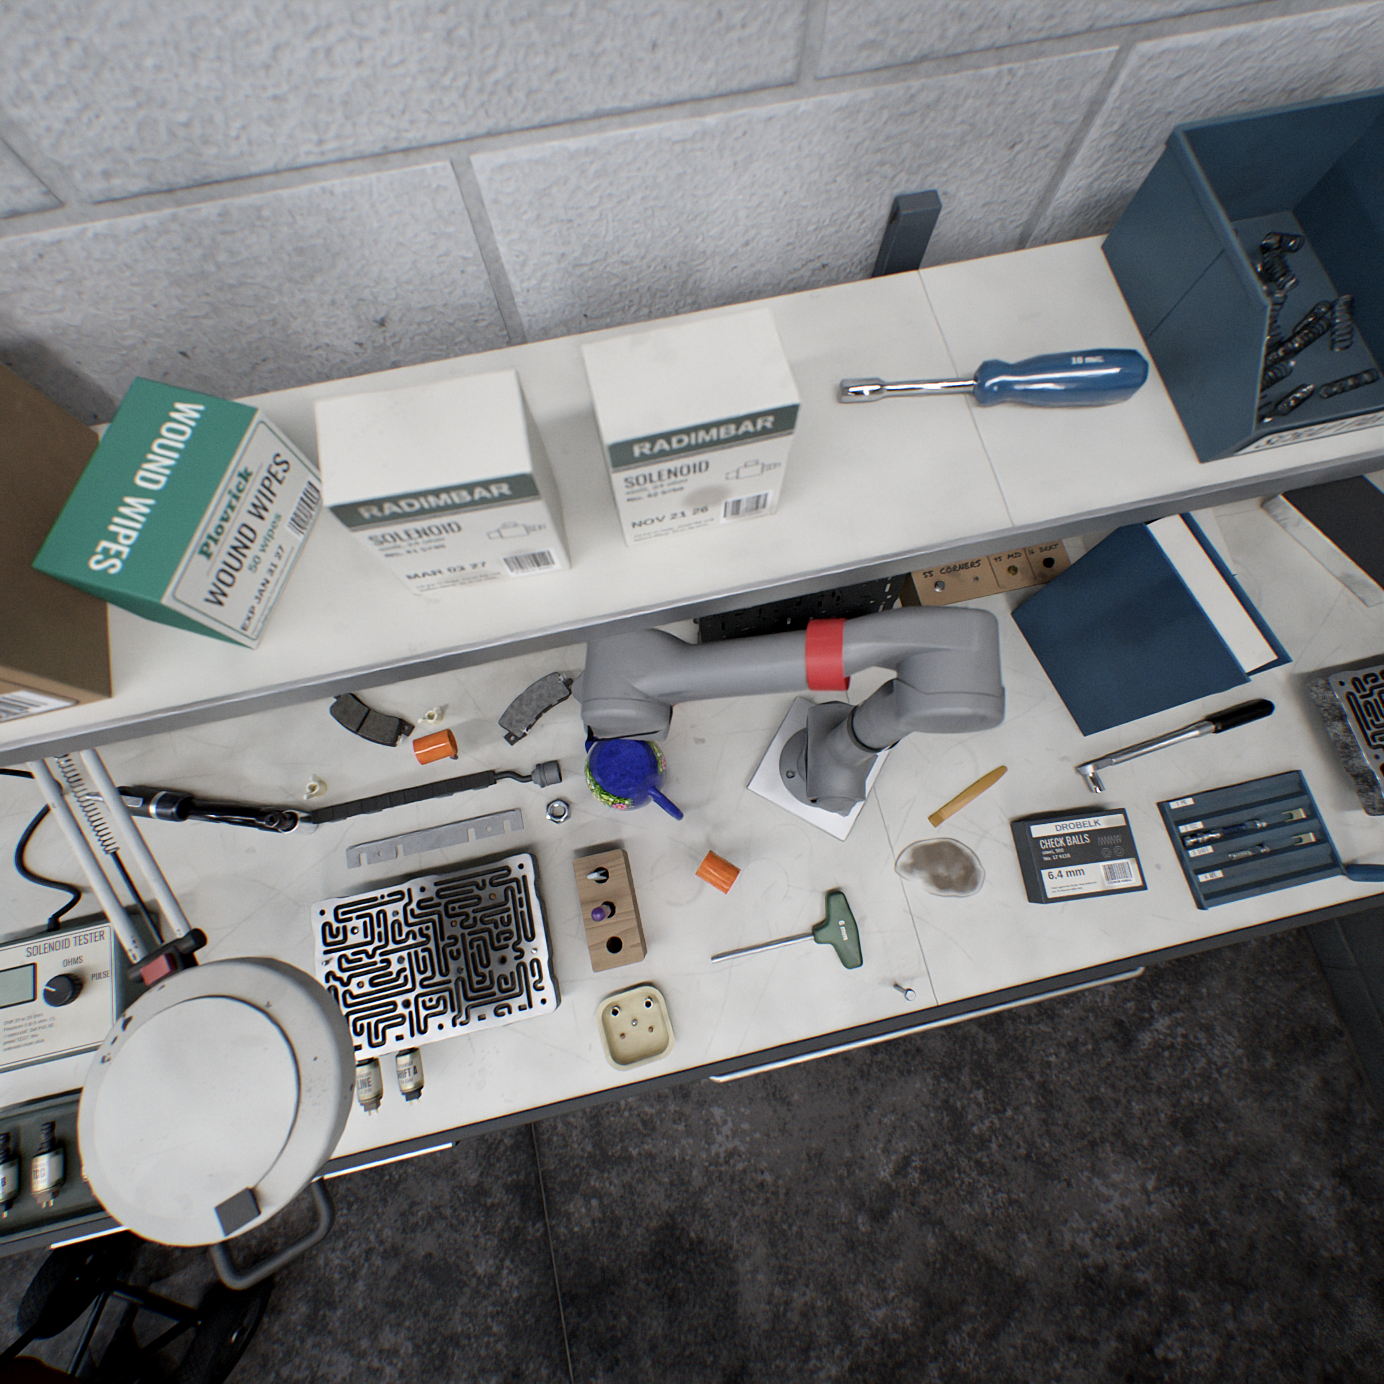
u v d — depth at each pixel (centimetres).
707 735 92.8
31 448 40.9
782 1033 83.9
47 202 37.1
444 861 88.7
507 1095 82.2
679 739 92.7
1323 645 96.2
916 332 49.2
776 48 37.9
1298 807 89.9
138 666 43.0
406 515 35.1
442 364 48.4
